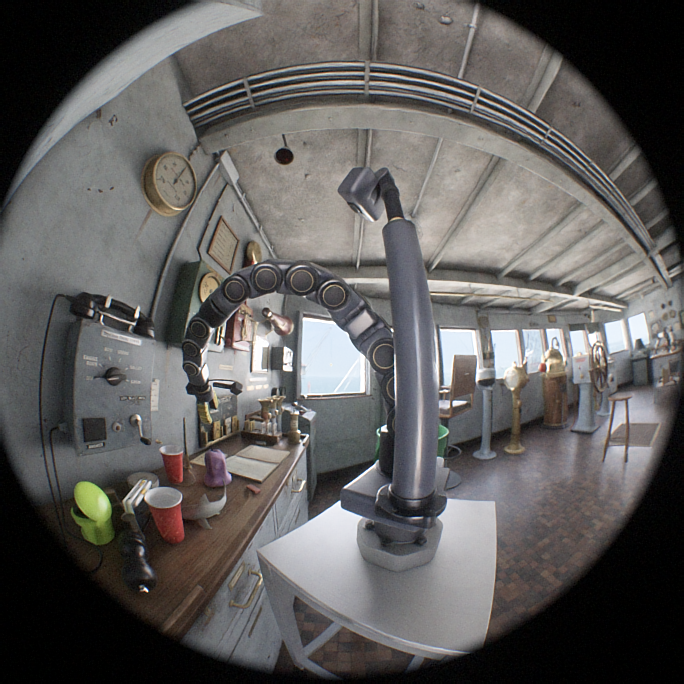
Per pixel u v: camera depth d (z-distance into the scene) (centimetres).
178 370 60.2
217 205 78.3
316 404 196.4
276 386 174.0
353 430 208.9
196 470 47.1
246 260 115.0
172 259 55.8
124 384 28.8
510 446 174.2
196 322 29.5
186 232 61.0
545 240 104.1
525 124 31.3
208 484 39.9
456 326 271.7
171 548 13.6
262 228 136.4
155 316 49.8
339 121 52.5
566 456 97.2
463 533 19.9
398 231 23.7
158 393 48.5
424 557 15.7
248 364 121.7
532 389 246.6
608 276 98.5
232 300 28.9
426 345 19.6
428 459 16.5
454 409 158.3
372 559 17.8
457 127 46.1
